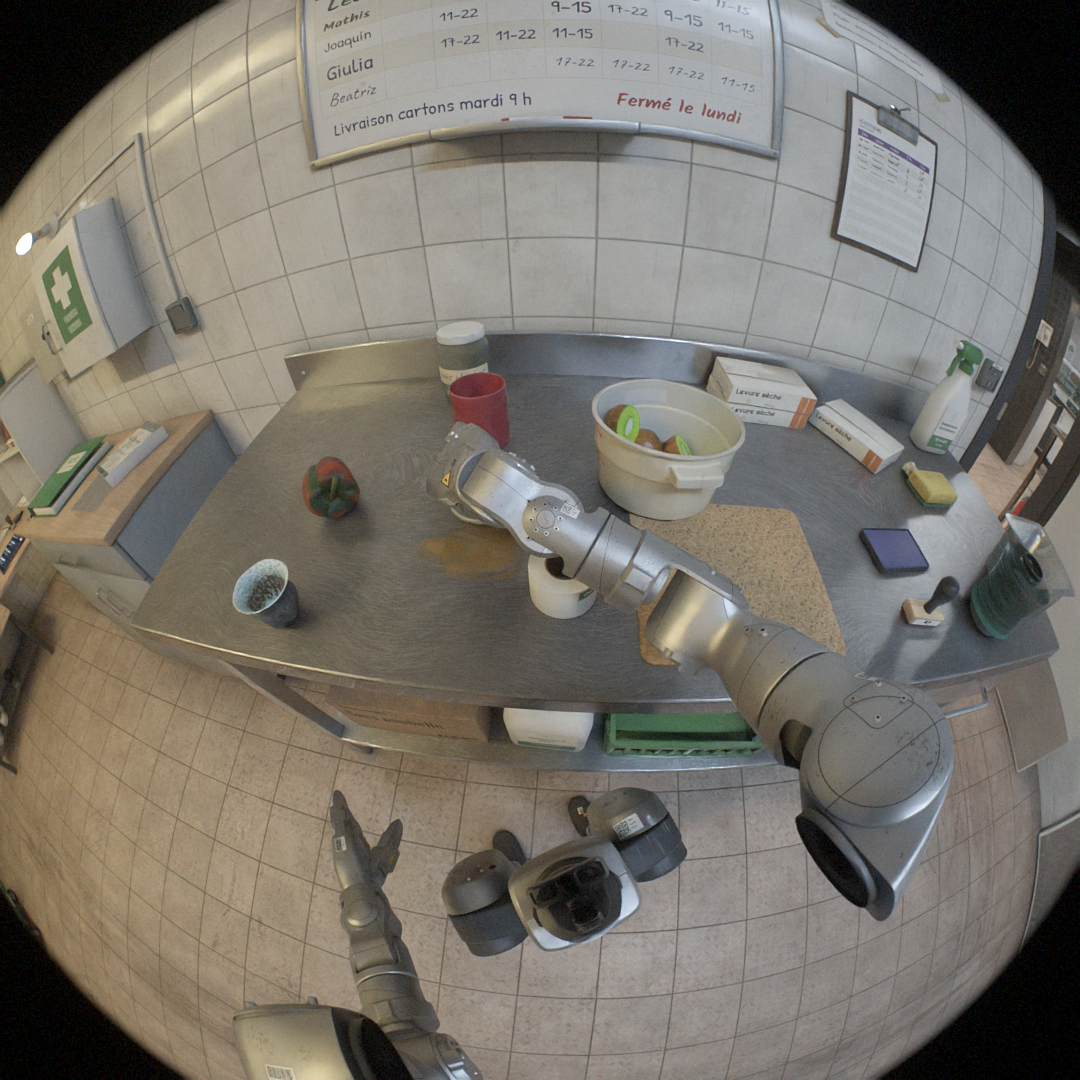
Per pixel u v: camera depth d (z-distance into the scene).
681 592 0.277
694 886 0.835
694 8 0.174
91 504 0.642
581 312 0.667
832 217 0.428
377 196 0.501
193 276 0.567
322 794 1.029
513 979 0.692
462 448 0.364
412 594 0.432
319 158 0.425
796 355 0.658
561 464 0.564
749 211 0.468
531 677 0.368
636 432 0.508
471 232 0.560
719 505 0.500
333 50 0.250
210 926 0.664
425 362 0.739
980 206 0.237
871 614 0.383
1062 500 0.664
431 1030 0.176
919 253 0.402
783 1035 0.424
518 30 0.259
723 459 0.405
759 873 0.827
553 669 0.372
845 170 0.345
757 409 0.614
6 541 0.706
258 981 0.575
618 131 0.386
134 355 0.695
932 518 0.480
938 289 0.442
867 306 0.535
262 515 0.528
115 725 1.077
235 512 0.538
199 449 0.841
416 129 0.405
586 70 0.318
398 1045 0.135
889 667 0.337
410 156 0.447
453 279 0.630
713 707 0.354
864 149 0.294
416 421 0.658
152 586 0.447
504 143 0.434
